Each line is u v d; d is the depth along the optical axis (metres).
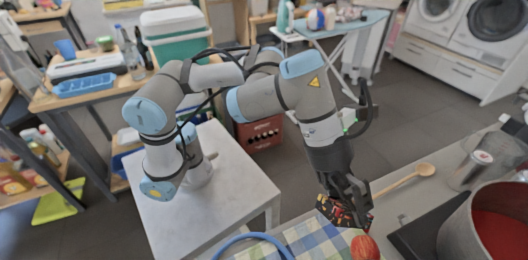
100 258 1.453
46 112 1.188
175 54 1.297
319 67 0.326
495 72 2.320
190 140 0.660
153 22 1.164
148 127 0.428
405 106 2.533
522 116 0.880
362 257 0.549
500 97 2.603
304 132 0.370
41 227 1.611
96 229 1.591
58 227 1.608
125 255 1.463
